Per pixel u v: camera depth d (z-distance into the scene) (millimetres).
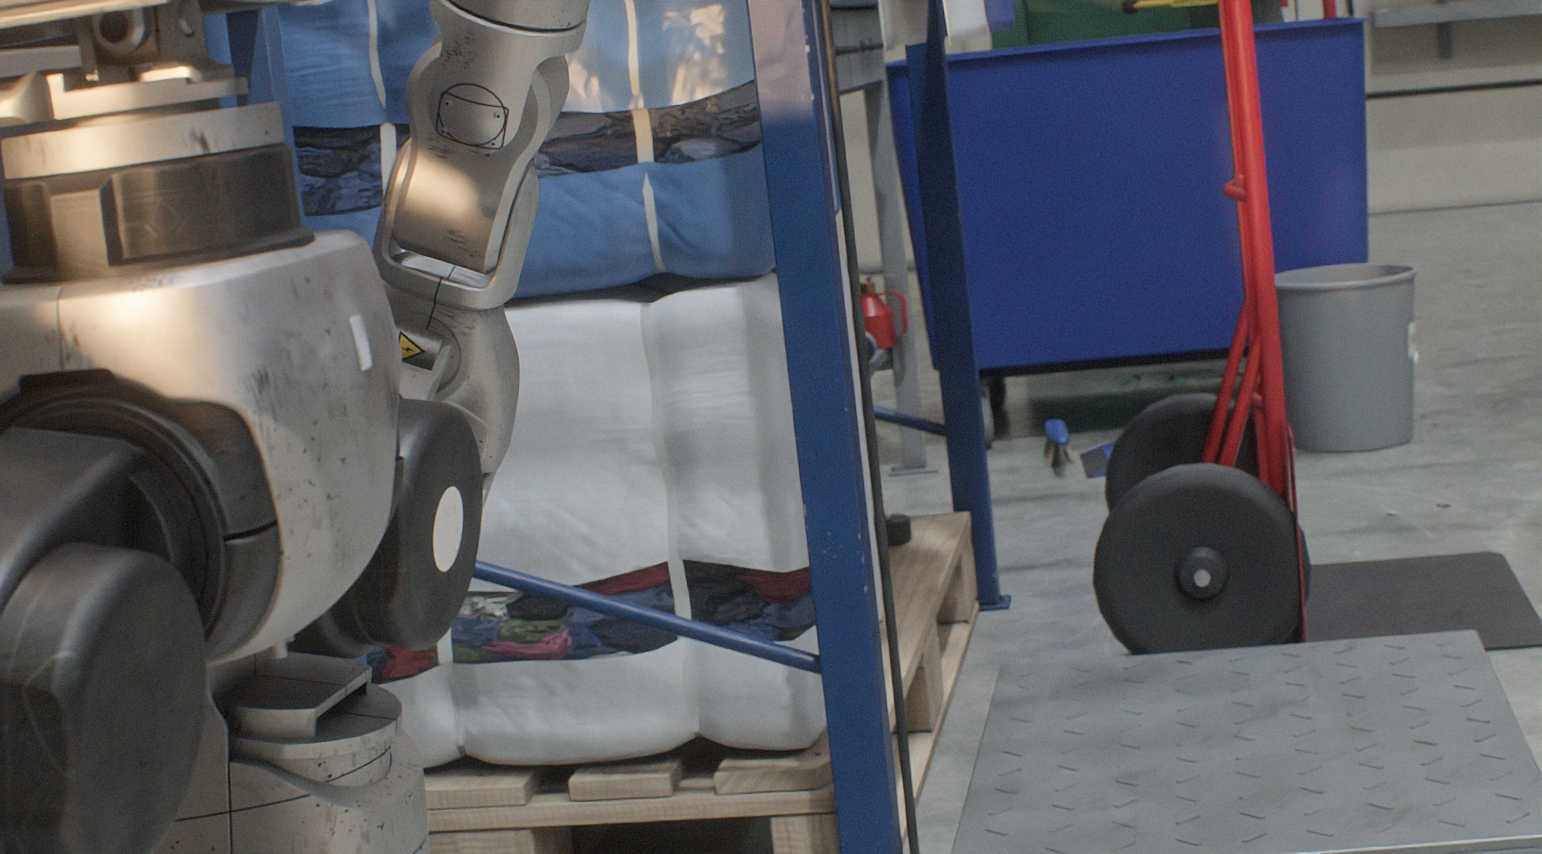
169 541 666
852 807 2189
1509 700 2671
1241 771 2386
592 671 2295
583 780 2295
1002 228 4512
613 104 2206
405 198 943
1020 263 4522
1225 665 2776
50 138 688
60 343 672
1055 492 4140
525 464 2280
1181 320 4501
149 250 689
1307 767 2375
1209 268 4470
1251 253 2887
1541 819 2141
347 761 856
